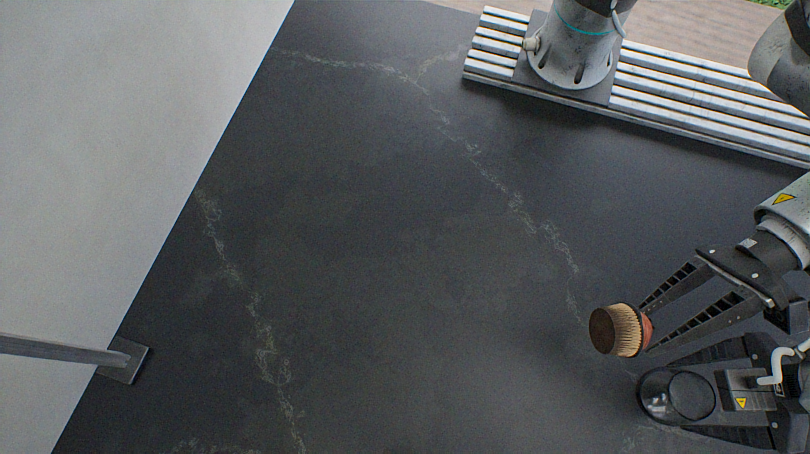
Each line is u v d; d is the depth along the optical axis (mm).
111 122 1068
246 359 746
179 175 1361
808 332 753
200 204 837
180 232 819
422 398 724
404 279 788
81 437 710
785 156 842
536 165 858
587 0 696
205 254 805
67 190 1015
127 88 1081
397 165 860
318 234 816
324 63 939
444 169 857
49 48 877
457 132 883
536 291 779
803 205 481
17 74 837
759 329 756
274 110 902
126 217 1211
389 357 745
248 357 747
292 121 894
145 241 1311
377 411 718
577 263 795
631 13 1937
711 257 552
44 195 966
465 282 785
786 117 842
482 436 705
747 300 479
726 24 1914
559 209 828
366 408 720
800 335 752
